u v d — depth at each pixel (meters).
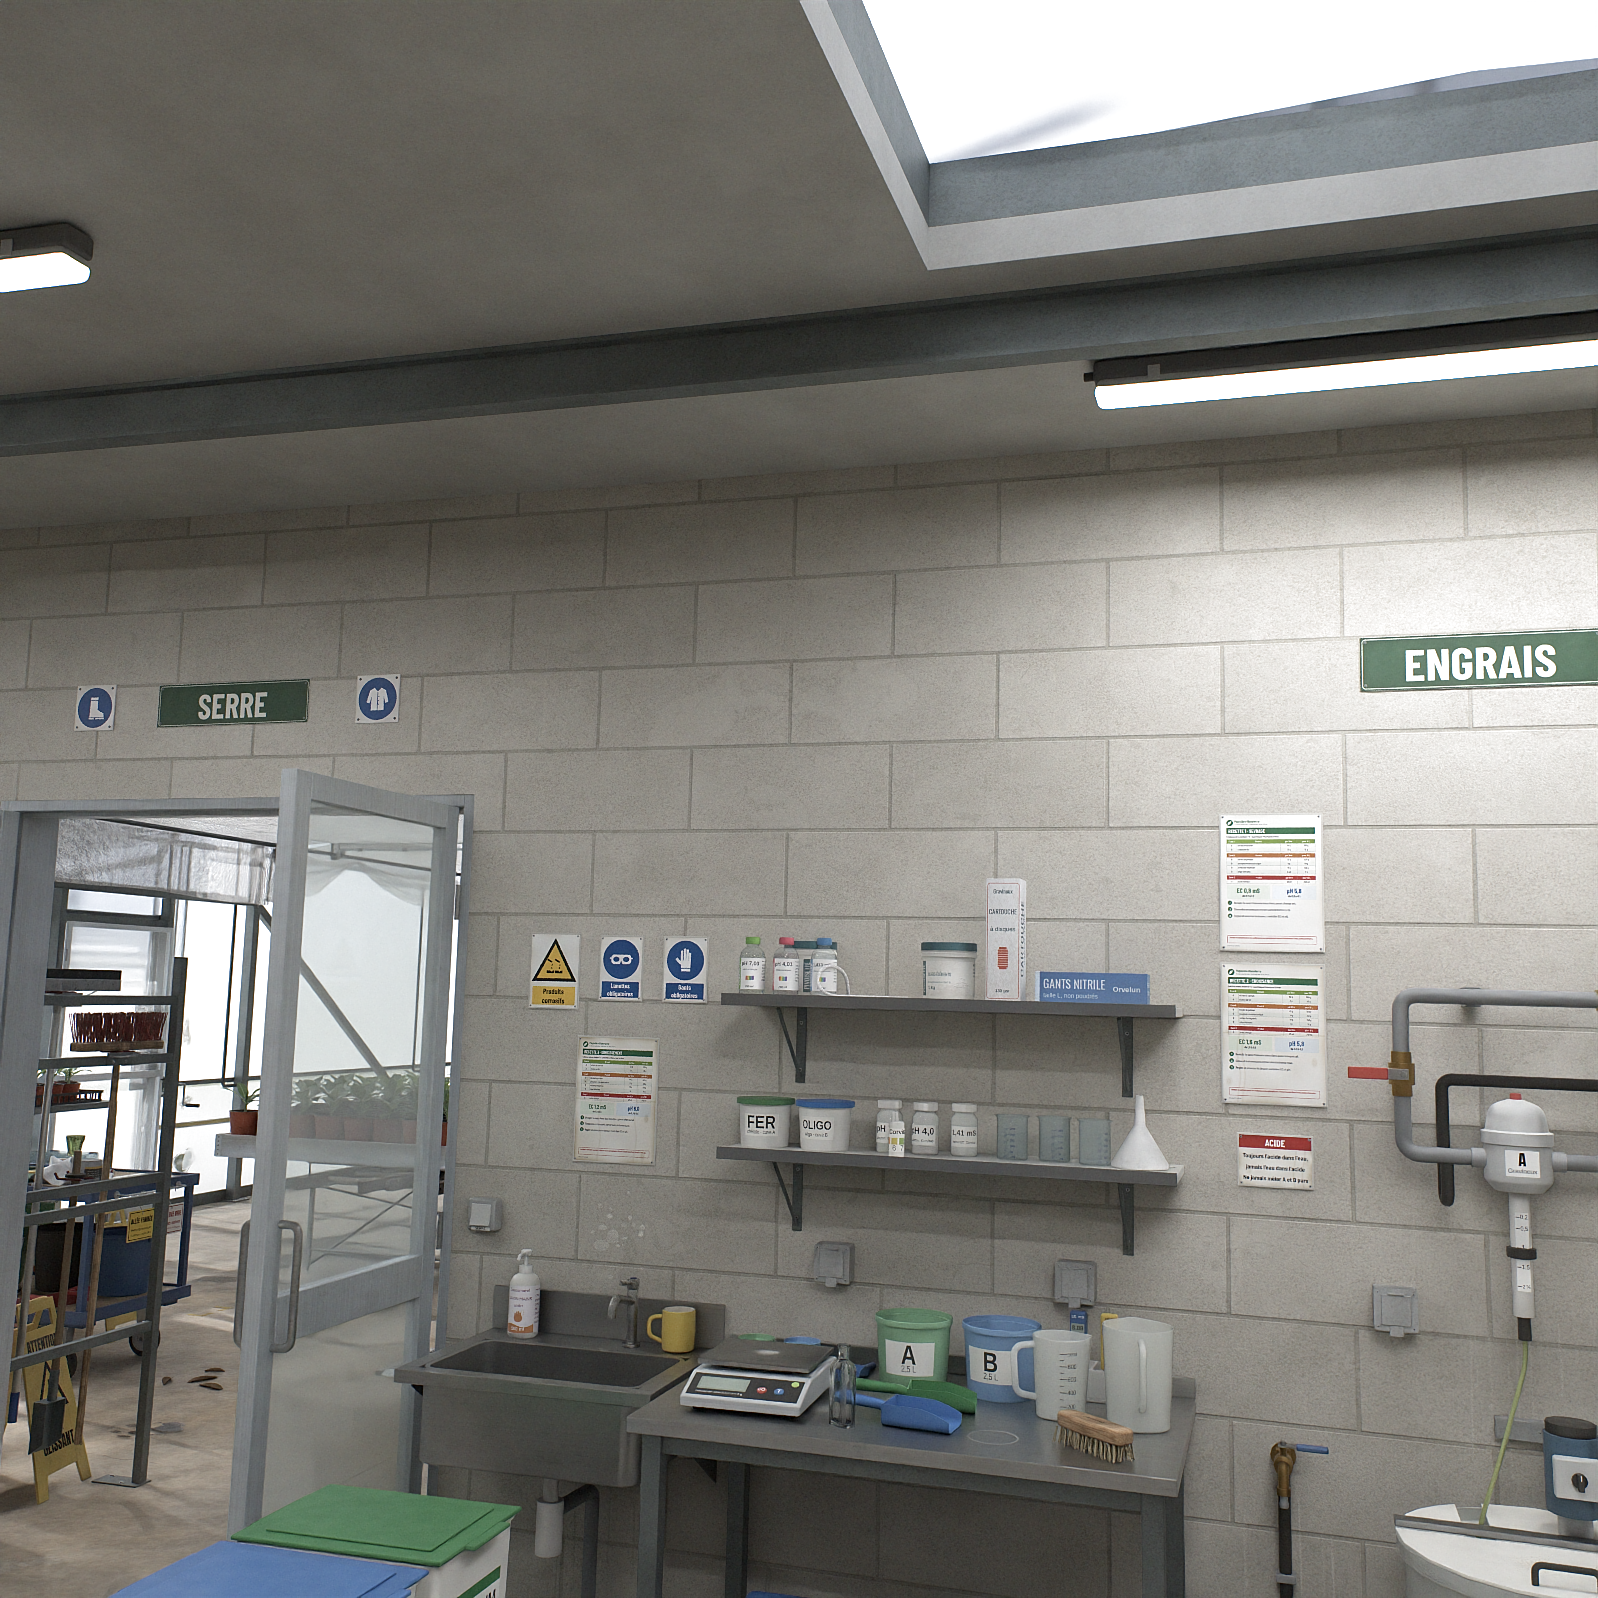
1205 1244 3.441
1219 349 3.155
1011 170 2.818
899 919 3.730
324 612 4.308
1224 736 3.563
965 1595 3.498
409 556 4.251
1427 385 3.316
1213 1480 3.379
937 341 2.975
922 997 3.691
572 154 2.483
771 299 2.976
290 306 3.069
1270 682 3.548
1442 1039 3.354
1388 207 2.616
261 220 2.729
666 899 3.910
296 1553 2.767
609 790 3.992
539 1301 3.819
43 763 4.519
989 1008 3.400
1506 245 2.684
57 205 2.703
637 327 3.117
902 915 3.729
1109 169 2.765
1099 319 2.888
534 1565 3.796
